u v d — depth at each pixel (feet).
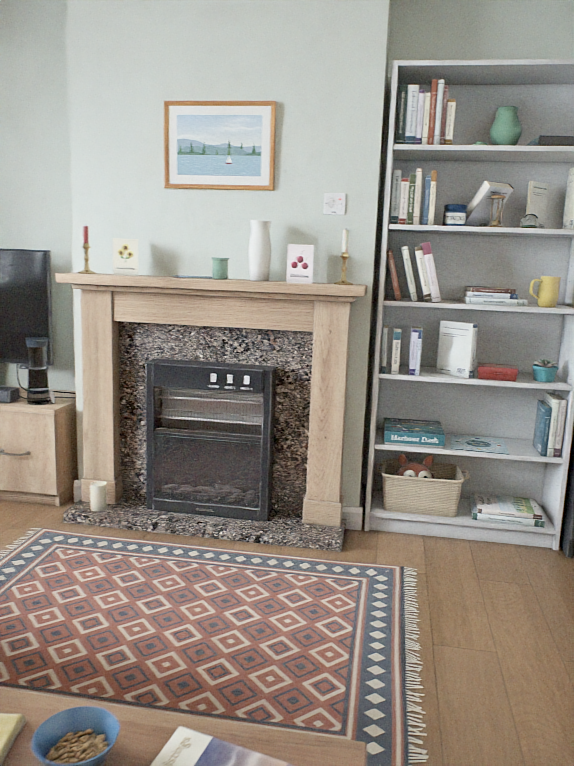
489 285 9.368
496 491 9.878
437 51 9.051
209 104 8.651
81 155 9.122
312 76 8.445
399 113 8.370
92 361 9.286
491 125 8.992
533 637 6.833
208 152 8.796
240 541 8.868
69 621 6.761
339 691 5.831
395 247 9.486
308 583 7.738
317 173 8.649
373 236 8.676
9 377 11.000
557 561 8.620
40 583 7.514
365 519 9.323
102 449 9.505
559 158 8.638
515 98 8.884
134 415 9.577
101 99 8.939
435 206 9.297
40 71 9.997
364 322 8.896
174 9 8.575
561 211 9.041
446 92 8.224
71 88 8.979
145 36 8.696
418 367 8.892
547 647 6.663
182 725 3.394
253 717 5.458
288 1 8.332
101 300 9.103
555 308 8.453
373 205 8.606
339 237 8.749
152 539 8.829
